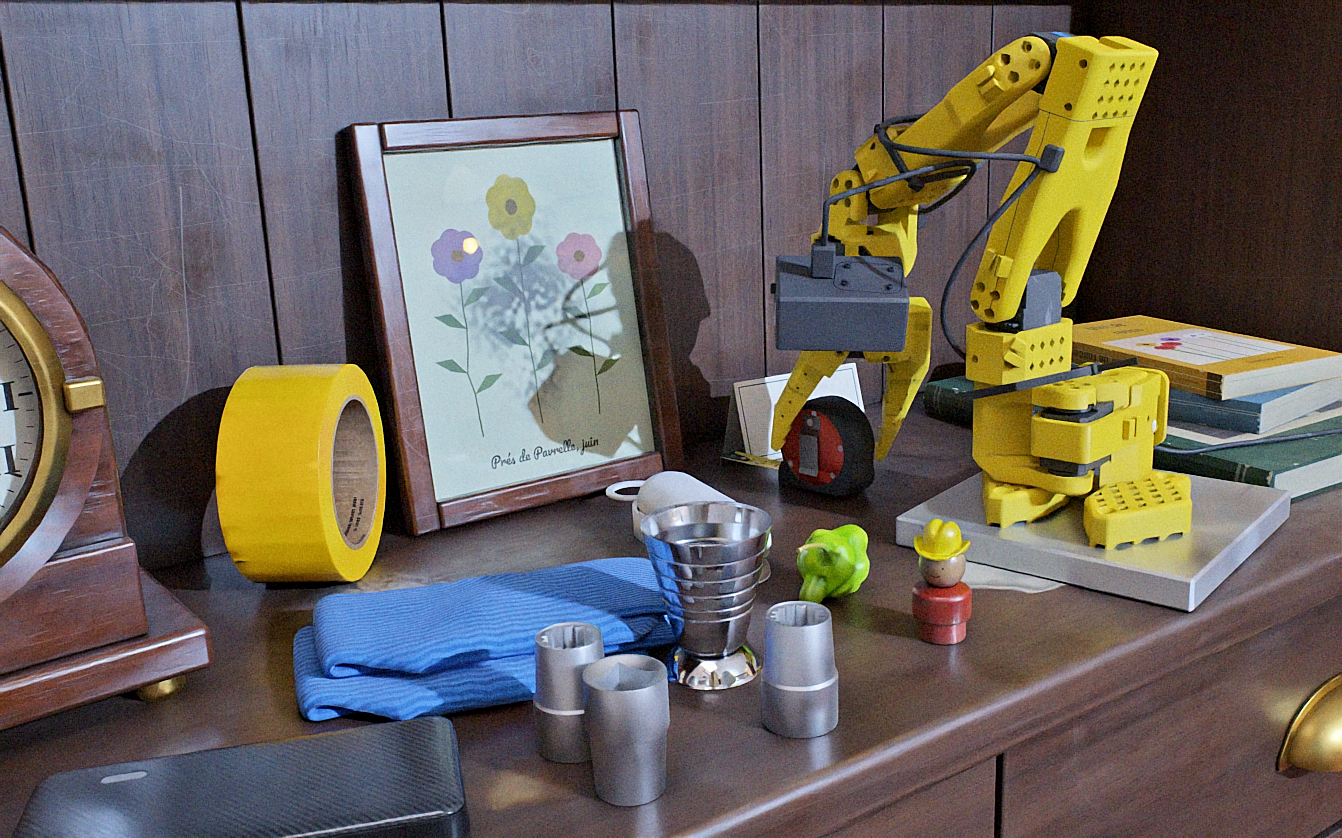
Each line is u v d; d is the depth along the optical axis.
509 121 0.742
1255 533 0.646
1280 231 0.935
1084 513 0.641
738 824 0.437
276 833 0.406
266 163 0.682
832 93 0.899
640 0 0.796
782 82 0.872
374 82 0.708
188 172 0.660
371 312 0.731
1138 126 1.018
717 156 0.851
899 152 0.666
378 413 0.701
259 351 0.698
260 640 0.591
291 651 0.578
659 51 0.811
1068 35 0.612
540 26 0.760
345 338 0.725
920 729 0.489
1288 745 0.671
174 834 0.407
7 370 0.483
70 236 0.633
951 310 1.009
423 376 0.725
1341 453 0.742
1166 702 0.599
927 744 0.487
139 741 0.501
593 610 0.547
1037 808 0.554
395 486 0.759
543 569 0.623
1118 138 0.608
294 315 0.705
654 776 0.443
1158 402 0.678
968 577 0.632
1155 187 1.015
